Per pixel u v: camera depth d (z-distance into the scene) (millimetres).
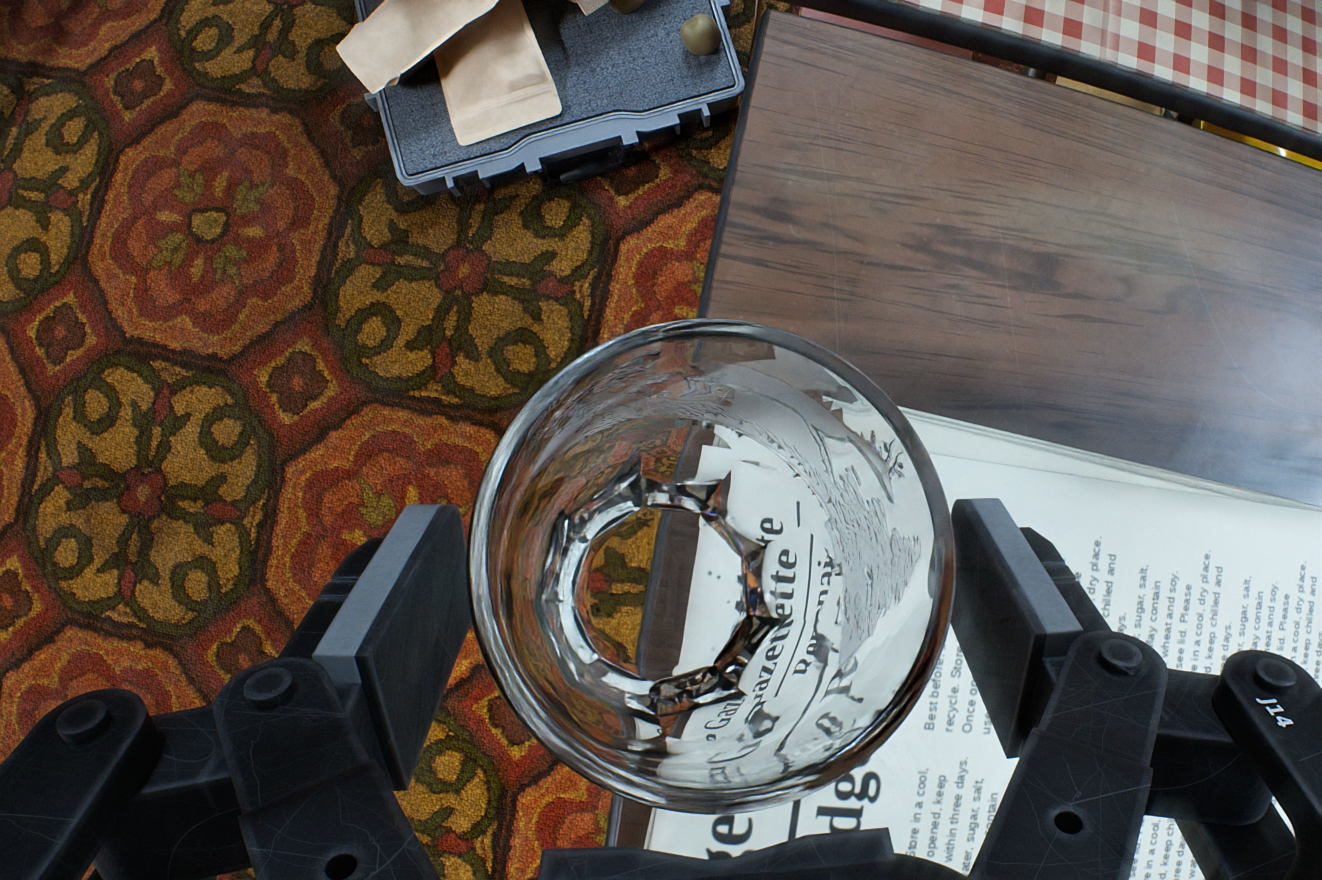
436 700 102
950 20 280
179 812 66
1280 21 310
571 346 950
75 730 61
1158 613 241
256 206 889
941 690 225
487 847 863
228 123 890
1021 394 267
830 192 262
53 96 842
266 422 867
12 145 824
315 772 65
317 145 911
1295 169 302
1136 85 296
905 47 273
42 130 835
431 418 908
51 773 58
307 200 903
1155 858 232
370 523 880
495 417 923
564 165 971
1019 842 61
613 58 937
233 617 834
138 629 806
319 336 890
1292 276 295
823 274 258
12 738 754
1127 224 282
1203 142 294
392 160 929
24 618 774
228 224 879
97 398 824
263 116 900
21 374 804
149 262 853
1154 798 90
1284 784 76
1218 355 284
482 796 870
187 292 861
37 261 821
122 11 871
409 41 815
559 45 926
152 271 853
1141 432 274
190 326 858
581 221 968
